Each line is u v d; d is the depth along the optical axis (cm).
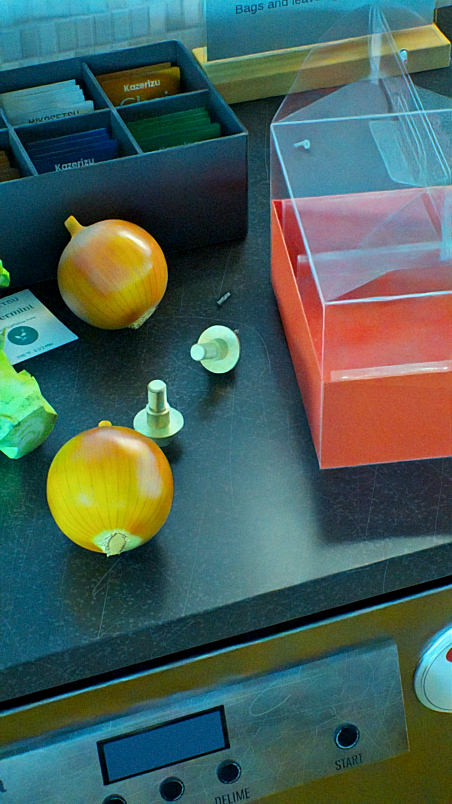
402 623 121.3
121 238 128.4
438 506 117.7
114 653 110.0
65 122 139.6
